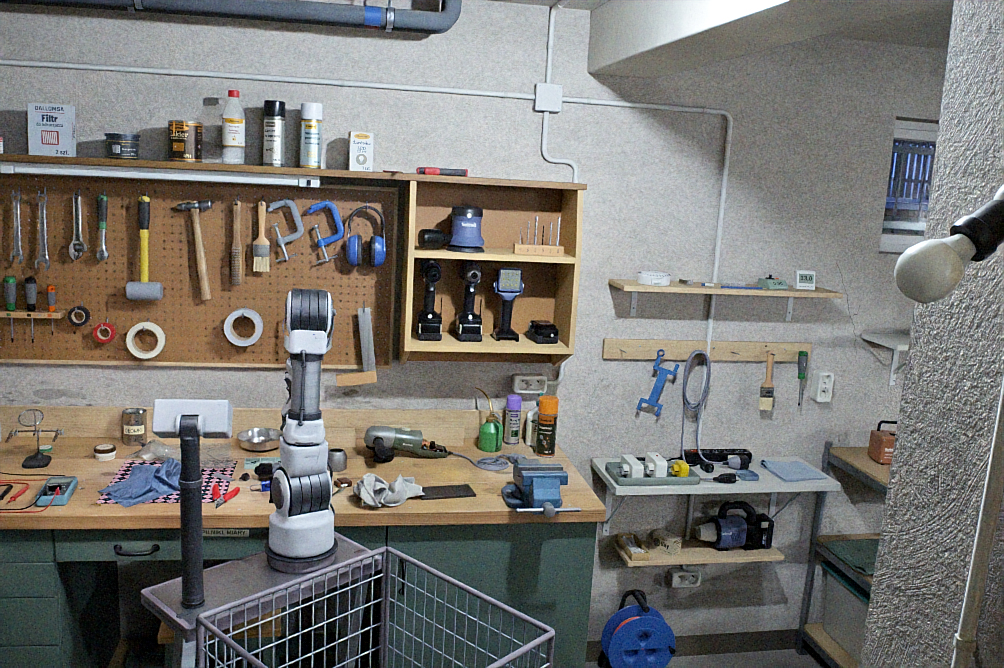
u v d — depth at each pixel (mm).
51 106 2410
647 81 2833
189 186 2612
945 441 993
